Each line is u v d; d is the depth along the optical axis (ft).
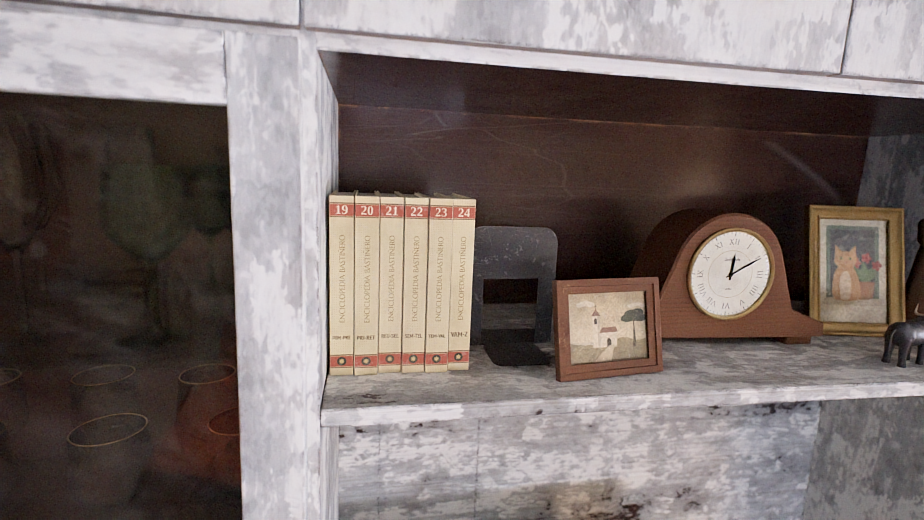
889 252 2.434
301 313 1.344
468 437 2.856
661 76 1.484
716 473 3.238
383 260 1.677
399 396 1.574
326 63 1.468
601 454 3.047
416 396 1.579
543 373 1.804
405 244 1.675
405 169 2.523
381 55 1.333
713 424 3.165
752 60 1.461
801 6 1.460
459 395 1.599
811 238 2.412
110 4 1.142
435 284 1.712
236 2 1.186
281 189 1.278
